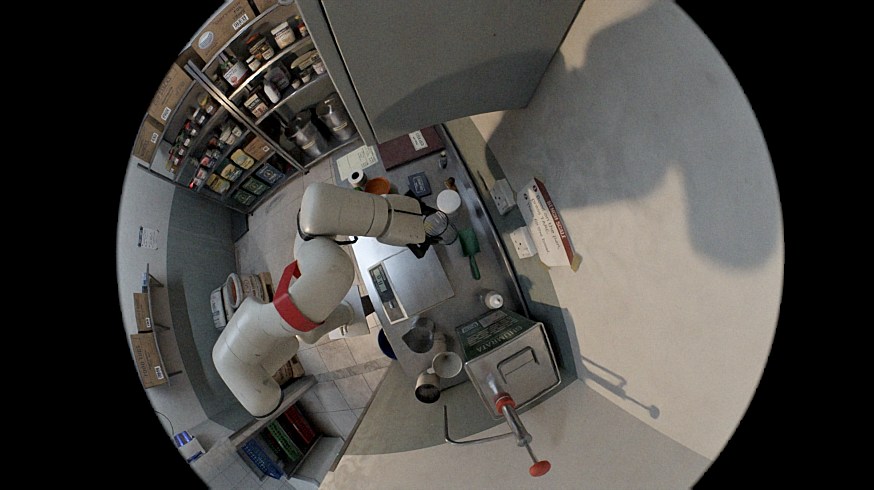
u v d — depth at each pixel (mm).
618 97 120
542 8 74
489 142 505
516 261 689
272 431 737
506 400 404
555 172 317
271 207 1633
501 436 286
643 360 194
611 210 224
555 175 321
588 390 380
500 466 267
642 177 147
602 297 300
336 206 224
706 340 66
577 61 134
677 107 53
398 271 698
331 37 72
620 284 245
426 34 108
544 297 563
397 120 227
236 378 113
